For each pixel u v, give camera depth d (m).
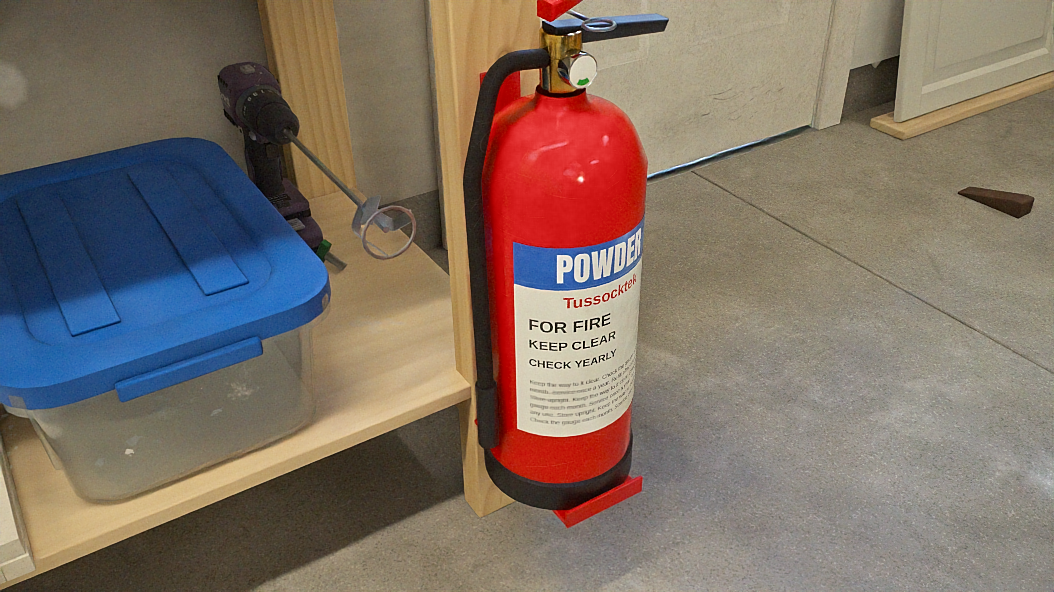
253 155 1.187
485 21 0.799
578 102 0.742
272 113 1.079
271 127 1.076
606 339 0.814
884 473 1.166
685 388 1.305
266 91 1.119
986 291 1.498
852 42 1.939
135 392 0.776
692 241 1.637
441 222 1.597
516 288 0.783
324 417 0.960
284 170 1.401
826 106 1.991
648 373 1.334
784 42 1.855
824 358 1.359
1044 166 1.860
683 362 1.354
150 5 1.197
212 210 0.984
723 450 1.202
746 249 1.613
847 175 1.839
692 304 1.476
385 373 1.018
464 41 0.797
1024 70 2.158
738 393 1.295
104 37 1.185
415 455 1.200
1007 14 2.056
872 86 2.080
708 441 1.216
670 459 1.189
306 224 1.215
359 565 1.055
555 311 0.784
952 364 1.345
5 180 1.029
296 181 1.334
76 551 0.831
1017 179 1.816
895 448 1.203
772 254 1.598
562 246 0.749
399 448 1.211
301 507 1.128
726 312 1.457
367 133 1.447
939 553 1.062
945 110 2.047
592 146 0.726
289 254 0.895
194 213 0.972
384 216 0.933
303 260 0.886
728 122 1.876
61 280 0.868
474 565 1.053
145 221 0.966
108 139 1.245
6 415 0.968
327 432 0.941
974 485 1.149
